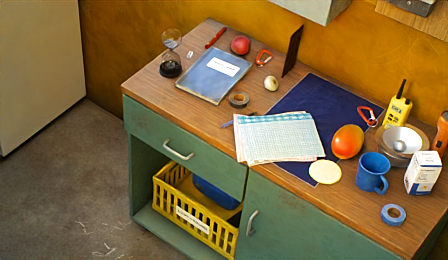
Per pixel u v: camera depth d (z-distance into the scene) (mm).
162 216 2764
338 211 1891
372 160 1934
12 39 2744
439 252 2384
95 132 3228
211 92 2188
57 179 3044
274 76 2257
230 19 2411
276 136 2048
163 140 2261
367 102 2165
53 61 3015
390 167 1990
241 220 2225
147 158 2608
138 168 2592
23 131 3102
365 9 2017
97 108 3333
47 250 2798
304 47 2258
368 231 1851
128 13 2777
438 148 1945
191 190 2839
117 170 3070
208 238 2627
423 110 2086
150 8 2667
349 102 2168
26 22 2757
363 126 2097
